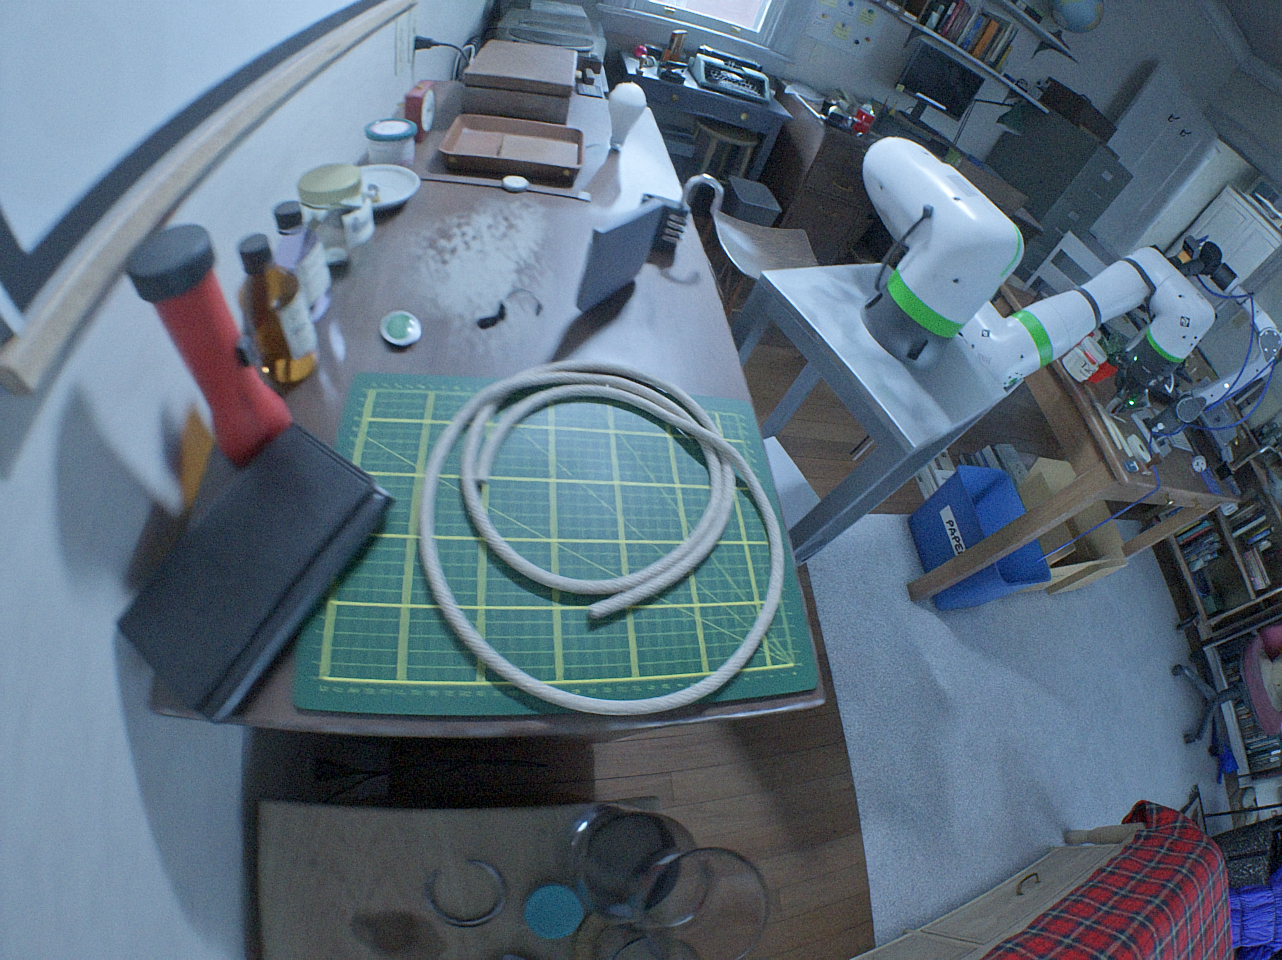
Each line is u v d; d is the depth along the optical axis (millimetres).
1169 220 2914
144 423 261
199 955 225
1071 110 1695
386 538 326
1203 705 1651
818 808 1097
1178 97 1496
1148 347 728
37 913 105
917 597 1452
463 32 1161
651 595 355
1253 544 1757
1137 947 493
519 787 983
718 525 387
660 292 538
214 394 263
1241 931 760
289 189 427
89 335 194
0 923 80
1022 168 2079
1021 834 1142
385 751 928
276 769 453
